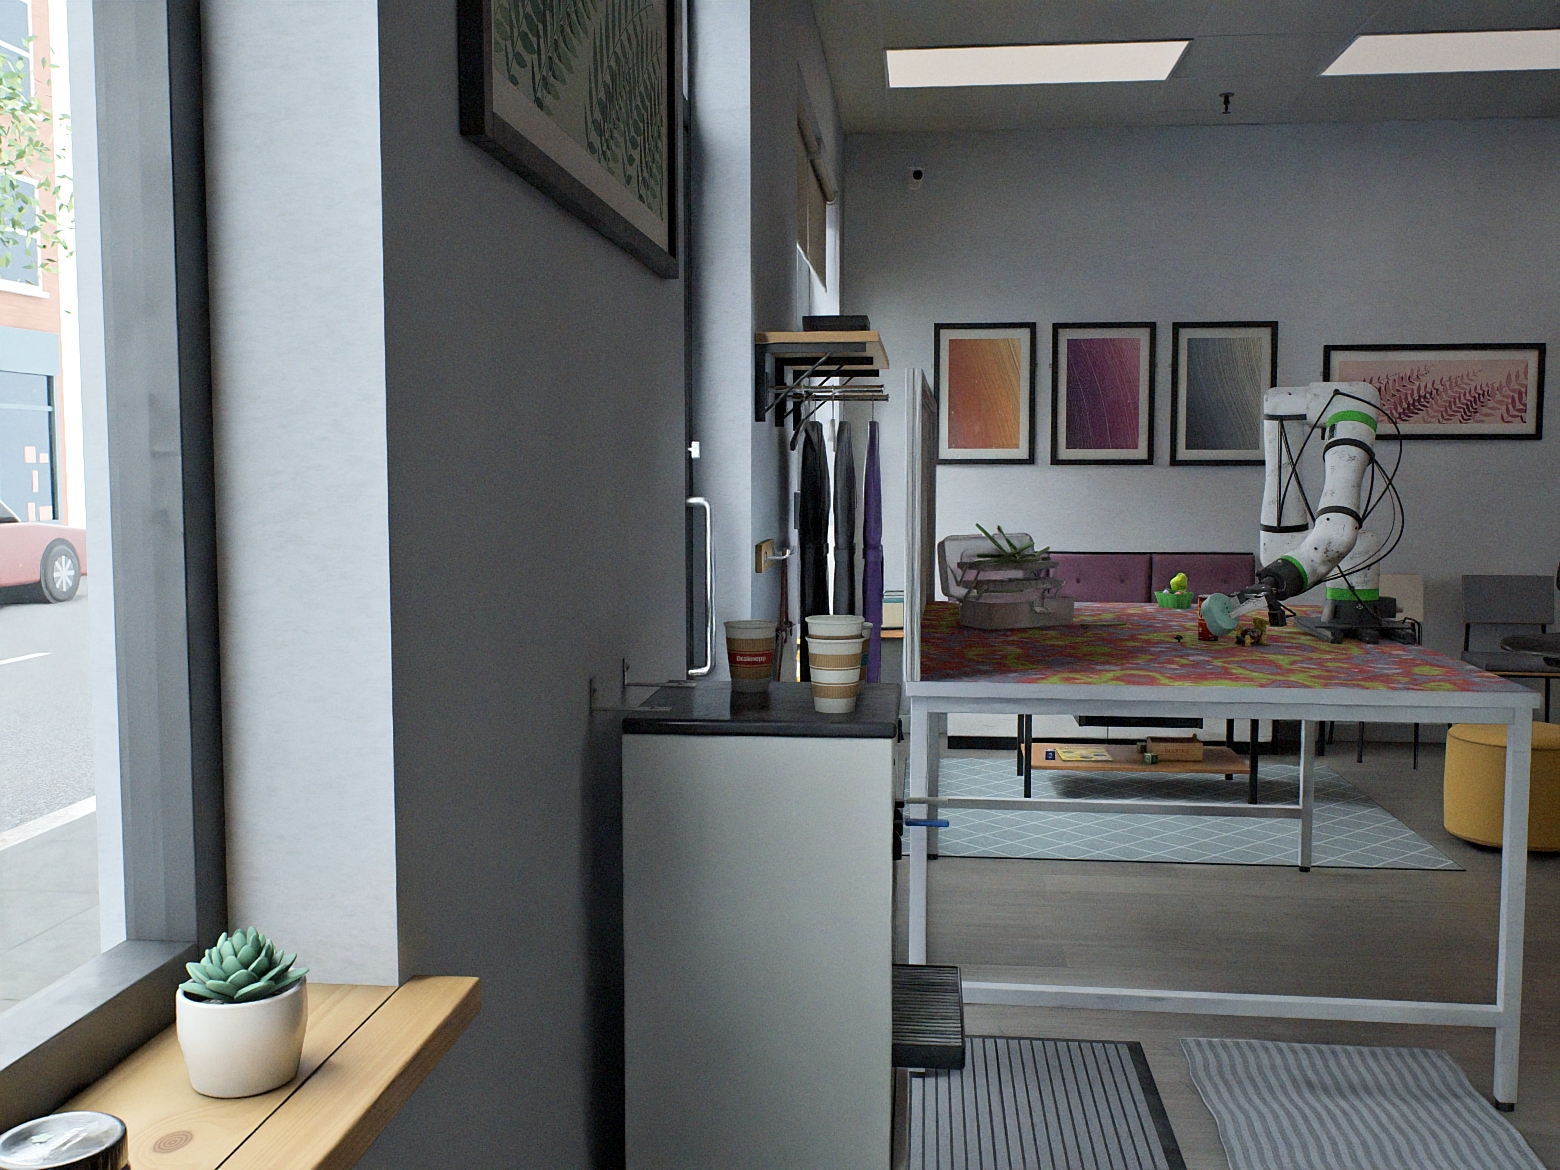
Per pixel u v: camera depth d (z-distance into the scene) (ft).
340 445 3.701
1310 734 15.806
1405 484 23.102
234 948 3.159
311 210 3.662
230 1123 3.004
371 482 3.700
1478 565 23.079
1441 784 20.282
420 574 3.943
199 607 3.665
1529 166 22.542
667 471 7.693
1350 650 11.987
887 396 13.843
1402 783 20.348
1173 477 23.475
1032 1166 9.233
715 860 5.773
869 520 13.190
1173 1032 11.451
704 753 5.744
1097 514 23.648
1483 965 12.972
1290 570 12.266
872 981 5.743
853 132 23.479
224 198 3.684
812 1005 5.777
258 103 3.656
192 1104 3.094
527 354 4.982
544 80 5.023
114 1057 3.294
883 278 23.721
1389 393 22.983
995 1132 9.702
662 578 7.570
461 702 4.300
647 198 6.880
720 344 11.290
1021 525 23.791
